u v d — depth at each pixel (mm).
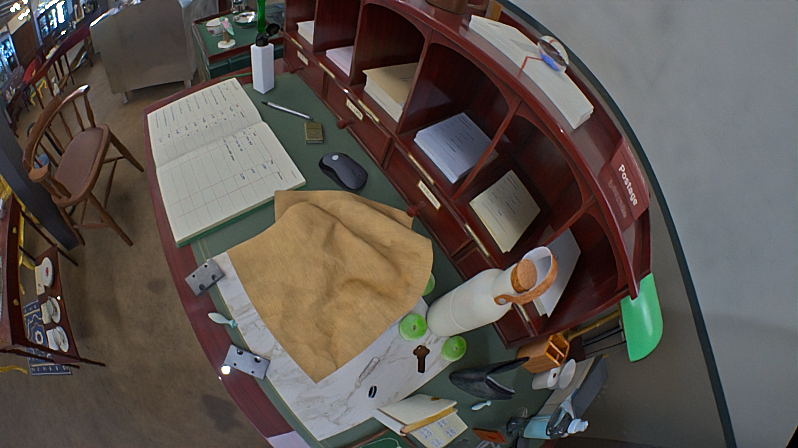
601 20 157
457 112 564
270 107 674
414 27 513
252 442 677
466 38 271
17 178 470
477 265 413
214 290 418
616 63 176
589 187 186
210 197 499
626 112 198
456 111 557
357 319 395
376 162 583
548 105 218
